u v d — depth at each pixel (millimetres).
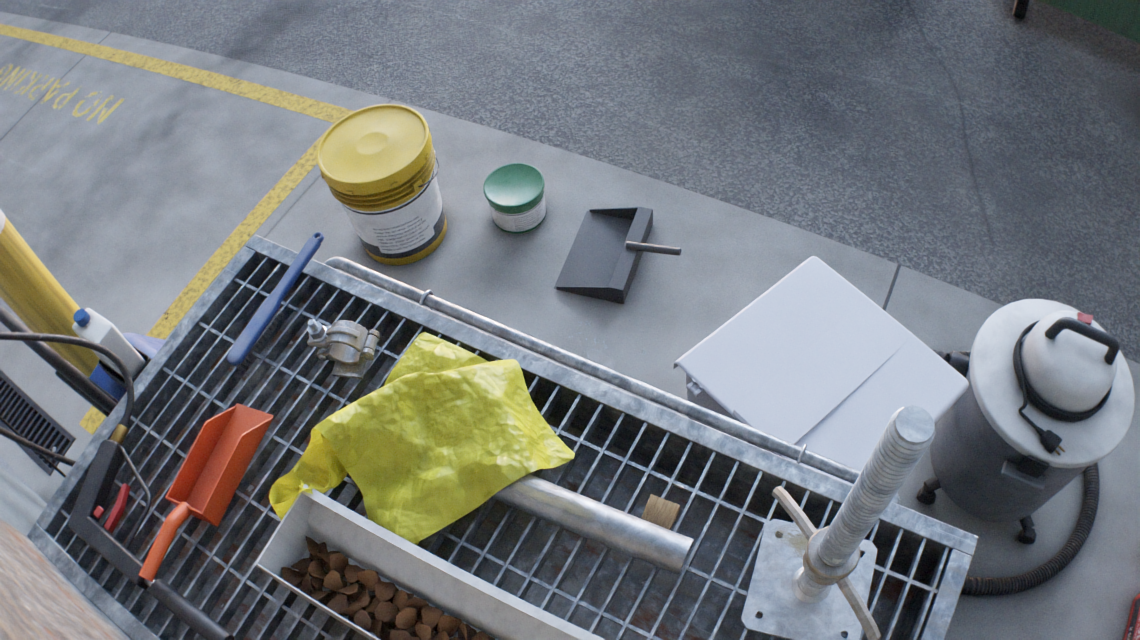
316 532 1018
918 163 2404
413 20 3042
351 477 1113
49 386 2201
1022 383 1394
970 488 1619
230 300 1280
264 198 2547
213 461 1111
